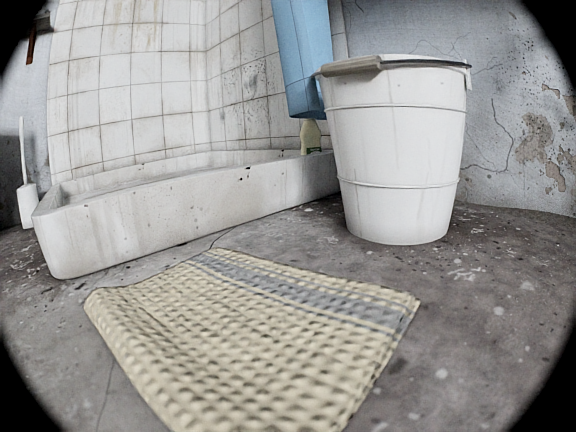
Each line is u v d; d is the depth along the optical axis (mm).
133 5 903
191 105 1235
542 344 147
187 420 137
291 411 152
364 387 169
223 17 1074
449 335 209
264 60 959
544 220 414
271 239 488
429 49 559
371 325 234
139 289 306
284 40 492
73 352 197
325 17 589
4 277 320
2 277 318
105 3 802
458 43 497
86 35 794
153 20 997
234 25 1033
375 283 321
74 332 228
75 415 124
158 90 1106
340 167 460
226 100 1178
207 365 196
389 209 403
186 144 1253
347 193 460
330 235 484
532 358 139
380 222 420
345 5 681
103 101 938
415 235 406
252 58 1002
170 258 431
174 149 1215
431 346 202
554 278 229
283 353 211
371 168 397
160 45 1059
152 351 194
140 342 202
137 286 313
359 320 242
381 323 235
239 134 1160
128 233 408
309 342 222
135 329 219
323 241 462
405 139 356
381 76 335
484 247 363
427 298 273
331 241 459
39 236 310
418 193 381
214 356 209
